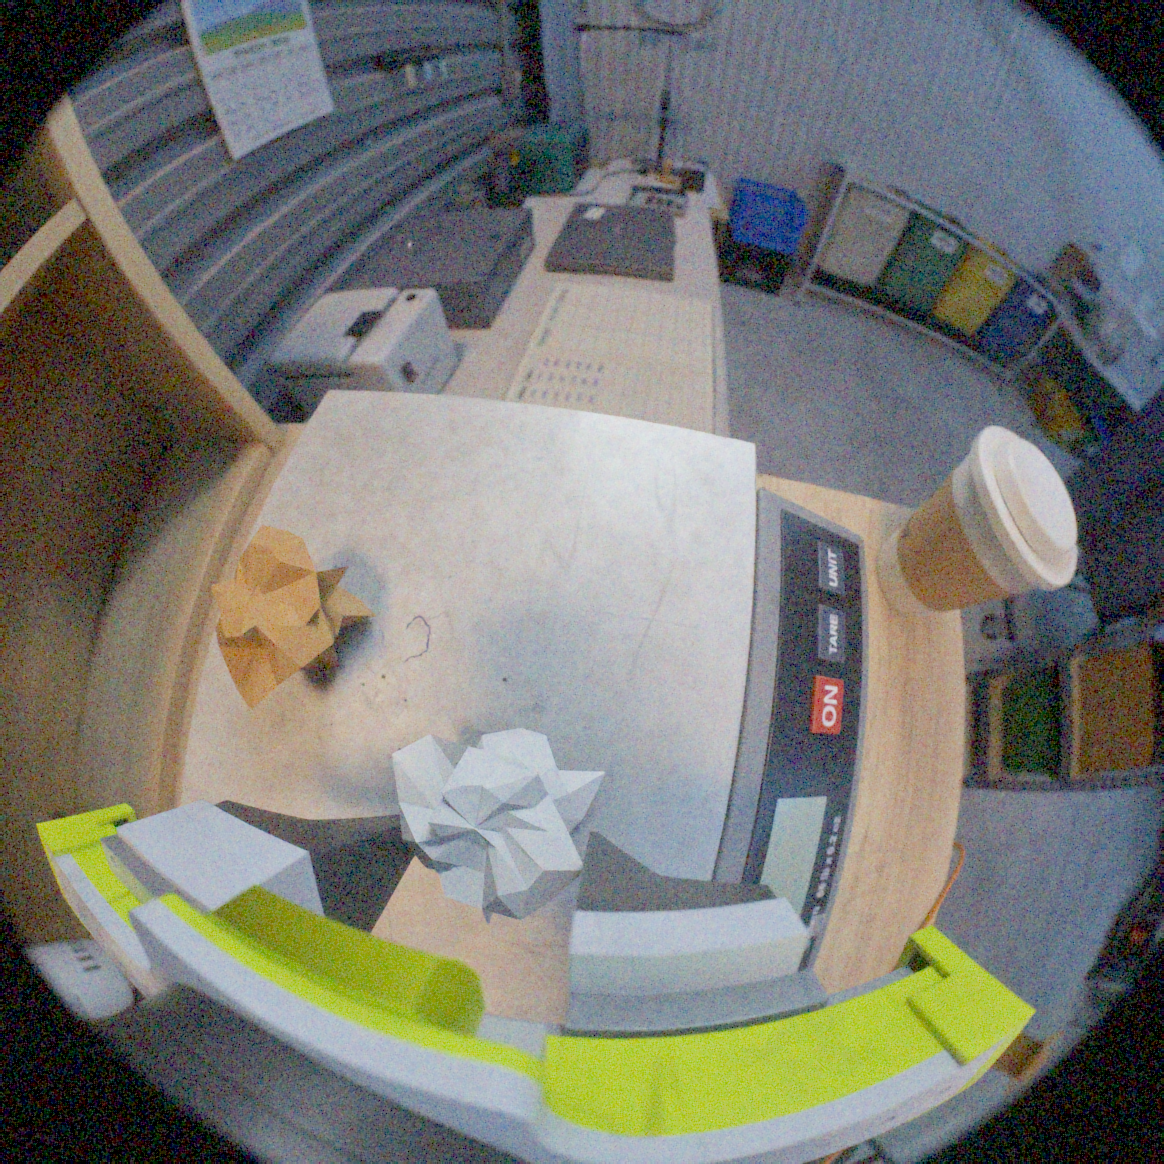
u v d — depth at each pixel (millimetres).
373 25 204
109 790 126
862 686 169
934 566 167
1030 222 873
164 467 242
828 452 1372
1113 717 382
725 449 187
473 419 193
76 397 132
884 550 222
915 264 1311
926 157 948
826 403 1477
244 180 230
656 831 123
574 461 183
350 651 147
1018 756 709
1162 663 283
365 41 222
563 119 1086
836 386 1525
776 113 1080
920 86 591
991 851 736
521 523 170
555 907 111
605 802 128
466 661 147
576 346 510
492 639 151
